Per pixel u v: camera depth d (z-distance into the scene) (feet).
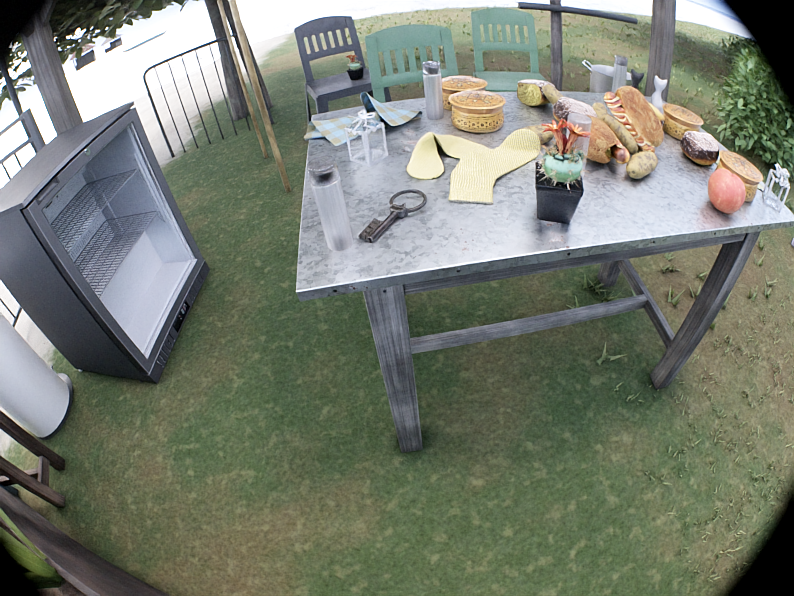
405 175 2.234
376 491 3.338
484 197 1.987
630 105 2.074
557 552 2.701
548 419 3.566
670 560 2.328
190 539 3.078
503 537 2.893
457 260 1.725
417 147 2.272
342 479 3.447
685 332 2.953
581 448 3.303
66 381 4.472
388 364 2.472
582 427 3.442
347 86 6.376
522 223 1.844
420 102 3.003
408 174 2.238
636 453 3.135
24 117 3.505
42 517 3.019
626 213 1.826
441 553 2.882
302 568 2.889
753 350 3.492
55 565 1.530
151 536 3.076
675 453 2.990
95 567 2.183
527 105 2.829
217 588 2.743
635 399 3.510
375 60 4.740
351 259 1.808
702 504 2.575
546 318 3.721
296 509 3.278
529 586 2.546
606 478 3.051
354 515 3.203
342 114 3.003
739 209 1.779
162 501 3.351
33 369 3.620
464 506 3.142
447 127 2.623
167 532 3.118
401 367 2.511
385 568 2.845
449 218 1.924
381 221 1.916
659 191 1.939
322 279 1.746
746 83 5.918
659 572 2.288
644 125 2.084
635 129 2.141
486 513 3.067
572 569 2.562
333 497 3.335
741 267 2.220
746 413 3.019
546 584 2.525
